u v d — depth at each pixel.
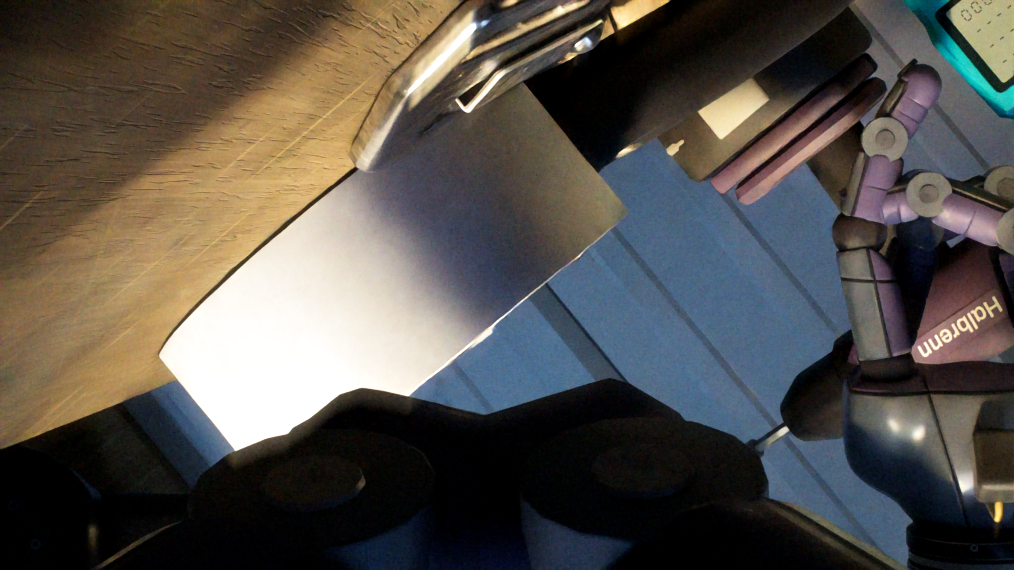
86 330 0.339
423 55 0.325
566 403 0.158
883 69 1.331
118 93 0.208
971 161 1.329
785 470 1.351
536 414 0.156
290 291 0.406
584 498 0.142
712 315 1.353
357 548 0.139
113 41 0.189
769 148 1.021
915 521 0.832
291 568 0.137
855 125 1.027
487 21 0.318
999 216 0.793
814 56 0.990
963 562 0.812
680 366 1.357
